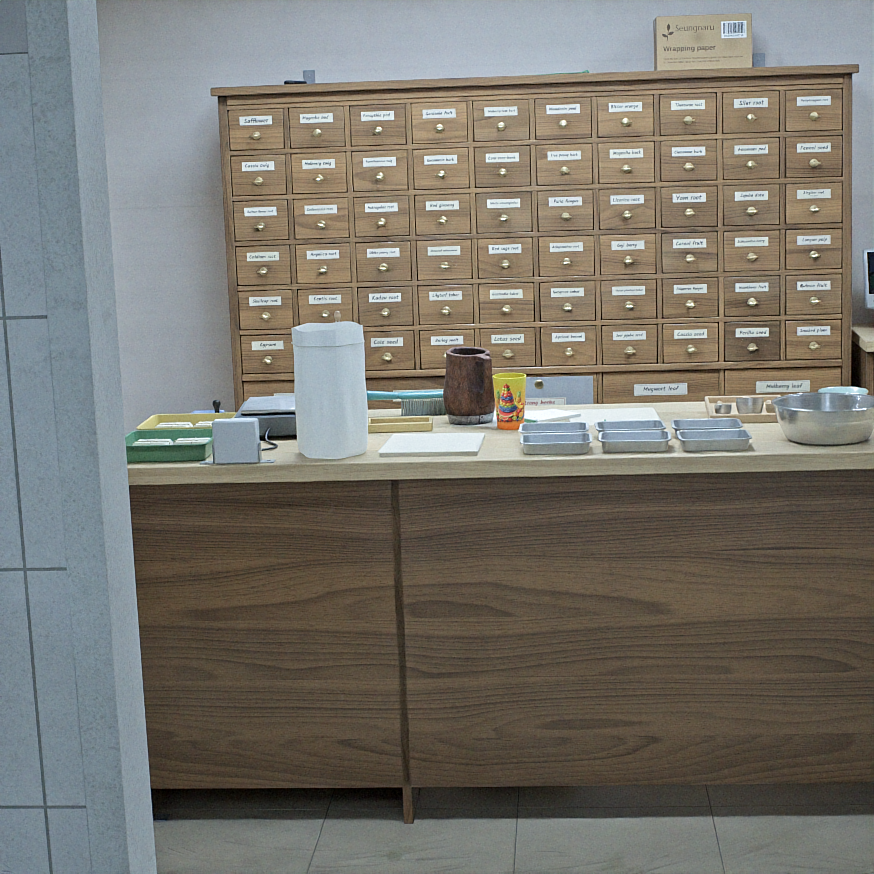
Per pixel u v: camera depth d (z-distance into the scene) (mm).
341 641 3953
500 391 4151
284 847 3918
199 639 3976
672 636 3897
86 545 1839
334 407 3857
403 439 4040
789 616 3869
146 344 6094
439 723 3973
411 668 3953
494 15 5803
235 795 4232
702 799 4101
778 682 3899
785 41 5752
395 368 5684
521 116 5506
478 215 5573
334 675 3969
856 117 5782
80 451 1820
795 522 3829
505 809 4088
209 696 4000
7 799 1909
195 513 3921
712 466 3789
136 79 5925
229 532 3923
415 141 5543
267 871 3795
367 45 5850
